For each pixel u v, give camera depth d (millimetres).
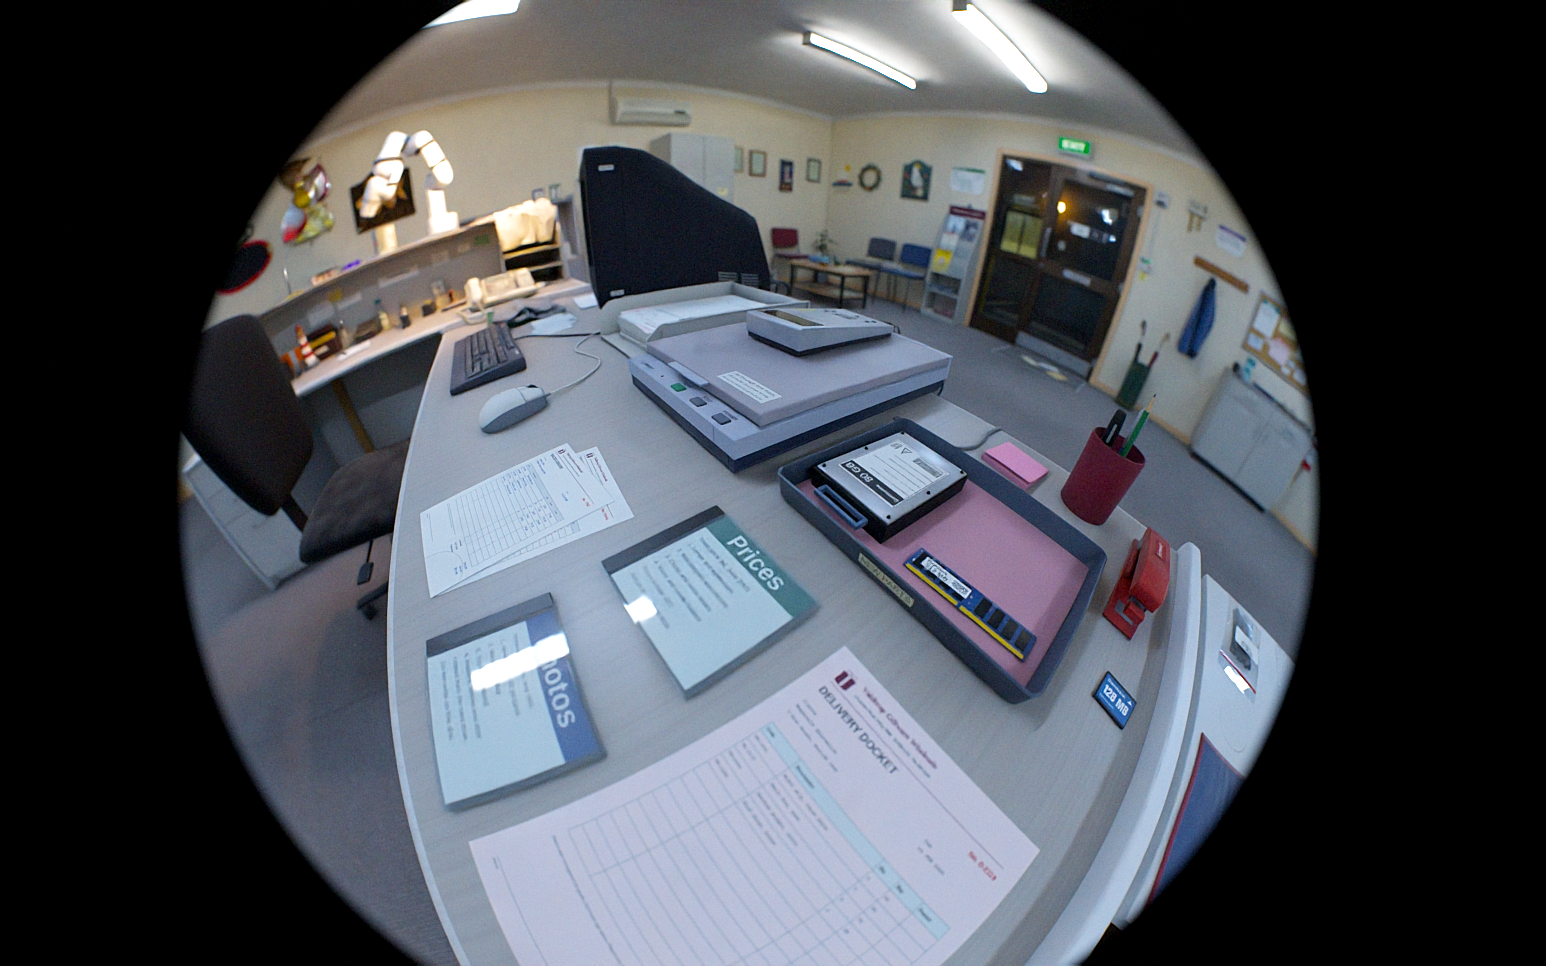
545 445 458
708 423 410
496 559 312
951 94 2136
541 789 175
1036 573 302
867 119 3391
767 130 3484
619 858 150
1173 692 173
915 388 548
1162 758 134
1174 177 1233
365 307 1101
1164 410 2313
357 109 965
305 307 875
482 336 813
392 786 556
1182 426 2186
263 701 546
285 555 901
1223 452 1680
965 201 3133
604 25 1249
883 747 205
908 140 3192
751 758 203
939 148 2977
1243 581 988
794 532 352
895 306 4285
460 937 87
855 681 242
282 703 580
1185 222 1383
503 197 2536
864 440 433
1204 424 1841
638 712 223
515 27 968
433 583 284
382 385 1343
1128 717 185
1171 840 97
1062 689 220
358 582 609
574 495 383
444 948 289
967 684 235
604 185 603
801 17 1296
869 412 507
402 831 478
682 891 139
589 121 2488
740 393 417
